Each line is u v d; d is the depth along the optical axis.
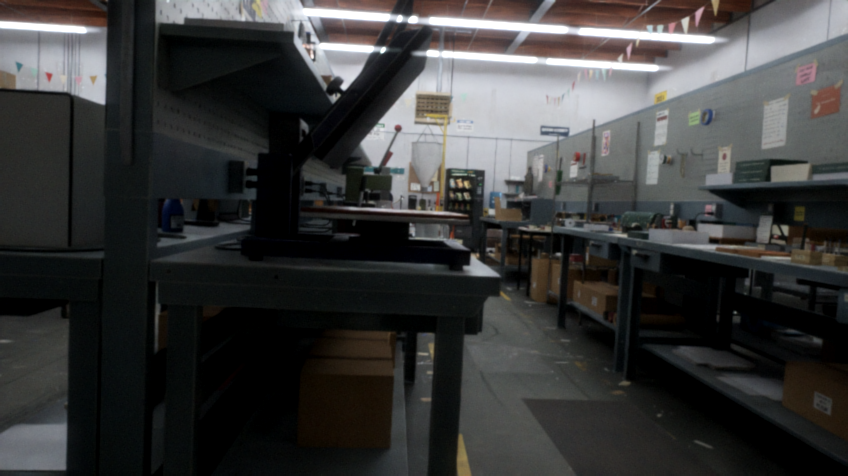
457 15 10.691
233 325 2.412
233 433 2.165
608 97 13.734
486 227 9.879
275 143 1.534
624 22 10.833
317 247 1.330
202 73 1.304
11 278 1.247
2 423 2.558
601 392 3.449
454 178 13.516
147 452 1.295
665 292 5.121
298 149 1.455
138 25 1.216
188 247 1.771
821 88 3.077
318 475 1.704
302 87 1.762
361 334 2.633
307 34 2.873
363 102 1.298
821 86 3.079
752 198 3.623
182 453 1.318
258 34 1.249
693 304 4.269
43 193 1.382
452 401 1.342
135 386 1.261
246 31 1.248
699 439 2.801
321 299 1.283
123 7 1.192
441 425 1.344
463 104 13.573
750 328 4.261
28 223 1.384
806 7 8.439
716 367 3.176
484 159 13.674
